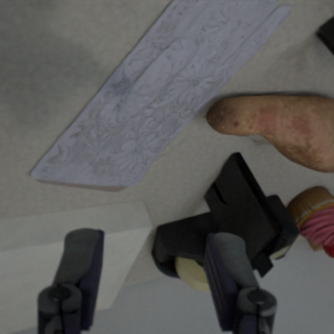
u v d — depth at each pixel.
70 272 0.148
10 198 0.377
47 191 0.389
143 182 0.436
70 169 0.375
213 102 0.389
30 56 0.286
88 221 0.420
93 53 0.303
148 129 0.377
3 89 0.296
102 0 0.277
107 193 0.426
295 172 0.545
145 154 0.400
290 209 0.598
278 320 0.634
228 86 0.382
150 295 0.601
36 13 0.266
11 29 0.267
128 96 0.338
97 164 0.384
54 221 0.407
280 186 0.557
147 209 0.475
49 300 0.134
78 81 0.315
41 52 0.287
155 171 0.430
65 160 0.366
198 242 0.502
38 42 0.281
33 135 0.336
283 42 0.368
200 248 0.497
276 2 0.330
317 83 0.429
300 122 0.394
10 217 0.395
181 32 0.316
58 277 0.146
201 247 0.498
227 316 0.151
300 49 0.383
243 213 0.443
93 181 0.399
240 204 0.446
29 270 0.410
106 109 0.340
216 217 0.477
